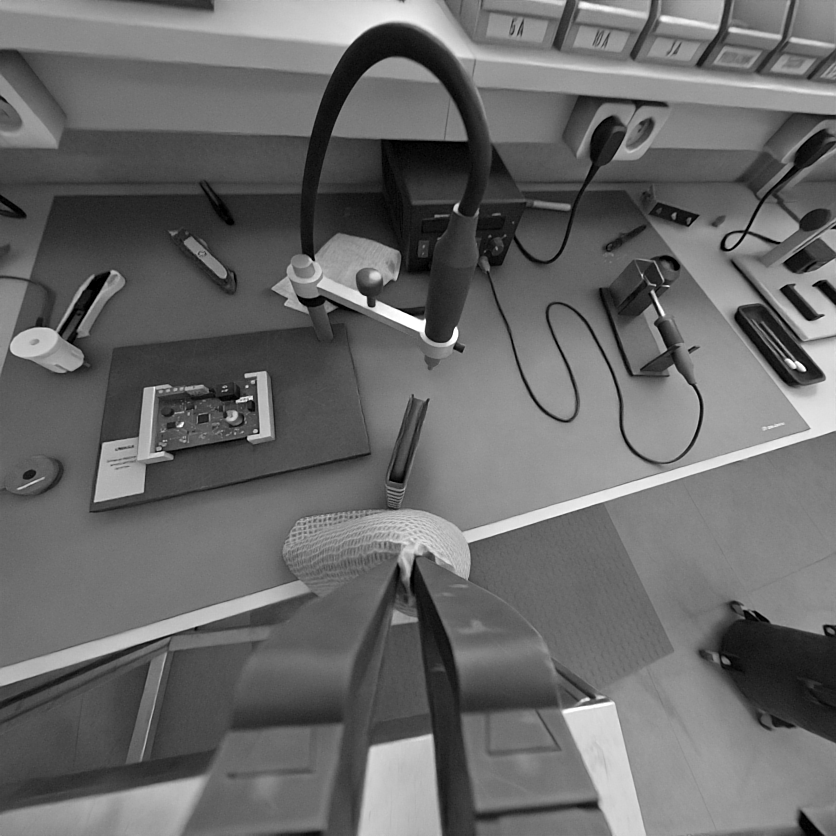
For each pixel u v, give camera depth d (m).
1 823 0.276
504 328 0.523
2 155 0.476
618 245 0.651
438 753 0.072
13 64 0.271
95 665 0.668
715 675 1.155
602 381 0.507
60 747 0.844
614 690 1.088
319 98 0.358
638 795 0.981
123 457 0.338
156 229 0.500
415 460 0.405
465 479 0.404
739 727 1.097
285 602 1.050
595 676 1.095
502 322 0.528
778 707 0.988
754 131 0.542
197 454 0.351
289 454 0.366
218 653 0.972
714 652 1.157
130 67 0.303
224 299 0.464
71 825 0.281
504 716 0.054
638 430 0.477
